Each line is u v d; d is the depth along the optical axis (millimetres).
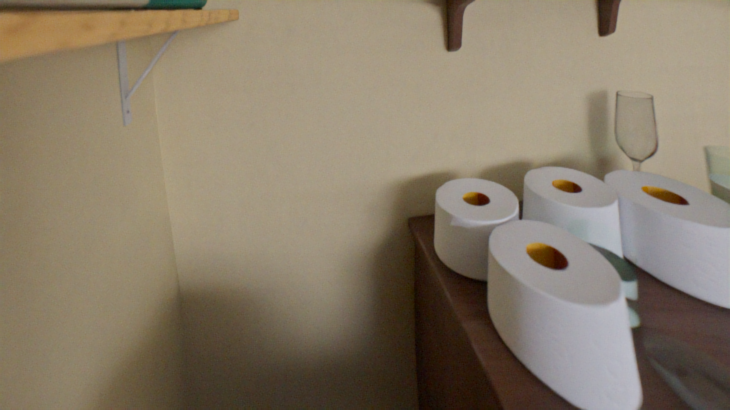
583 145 584
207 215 580
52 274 293
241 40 589
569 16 591
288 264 578
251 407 570
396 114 586
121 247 412
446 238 441
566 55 589
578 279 303
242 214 581
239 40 589
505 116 586
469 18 590
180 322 563
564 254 335
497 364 309
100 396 349
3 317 246
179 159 583
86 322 332
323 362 573
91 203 365
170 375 510
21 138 276
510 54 589
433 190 582
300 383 571
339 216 581
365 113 586
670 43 590
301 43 589
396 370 572
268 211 581
